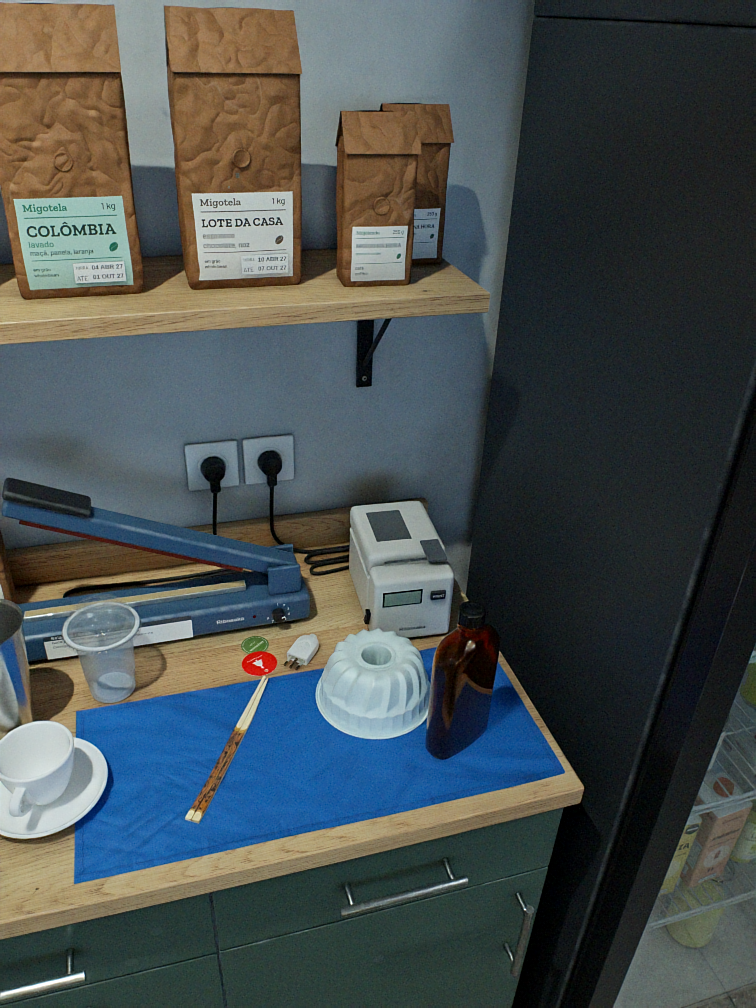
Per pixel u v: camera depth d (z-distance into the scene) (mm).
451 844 994
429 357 1288
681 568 863
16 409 1141
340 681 1027
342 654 1052
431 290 993
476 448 1407
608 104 883
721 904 1362
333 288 985
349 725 1033
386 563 1146
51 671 1109
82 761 969
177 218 1070
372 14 1008
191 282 955
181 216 969
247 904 939
